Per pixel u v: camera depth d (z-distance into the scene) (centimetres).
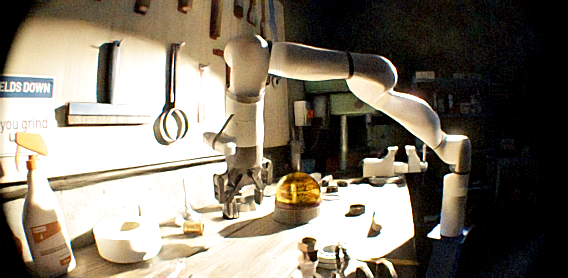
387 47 278.1
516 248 141.3
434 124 62.5
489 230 195.8
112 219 49.8
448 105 251.0
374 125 285.3
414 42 263.3
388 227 57.0
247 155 49.1
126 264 39.1
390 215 65.5
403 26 267.1
